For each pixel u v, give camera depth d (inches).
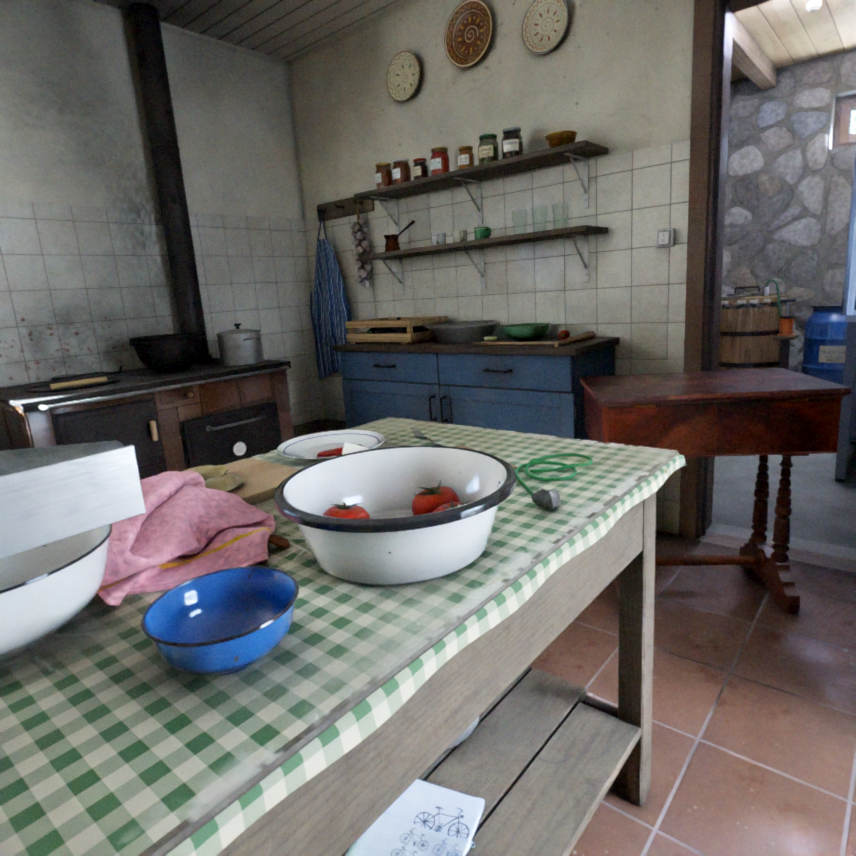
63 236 103.74
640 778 47.80
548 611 32.23
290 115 137.56
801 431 68.46
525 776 42.72
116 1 104.46
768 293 159.80
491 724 48.05
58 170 102.23
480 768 43.70
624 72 89.36
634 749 47.58
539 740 46.02
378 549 25.70
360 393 120.03
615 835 46.12
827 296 166.20
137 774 16.95
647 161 89.91
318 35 123.35
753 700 59.67
